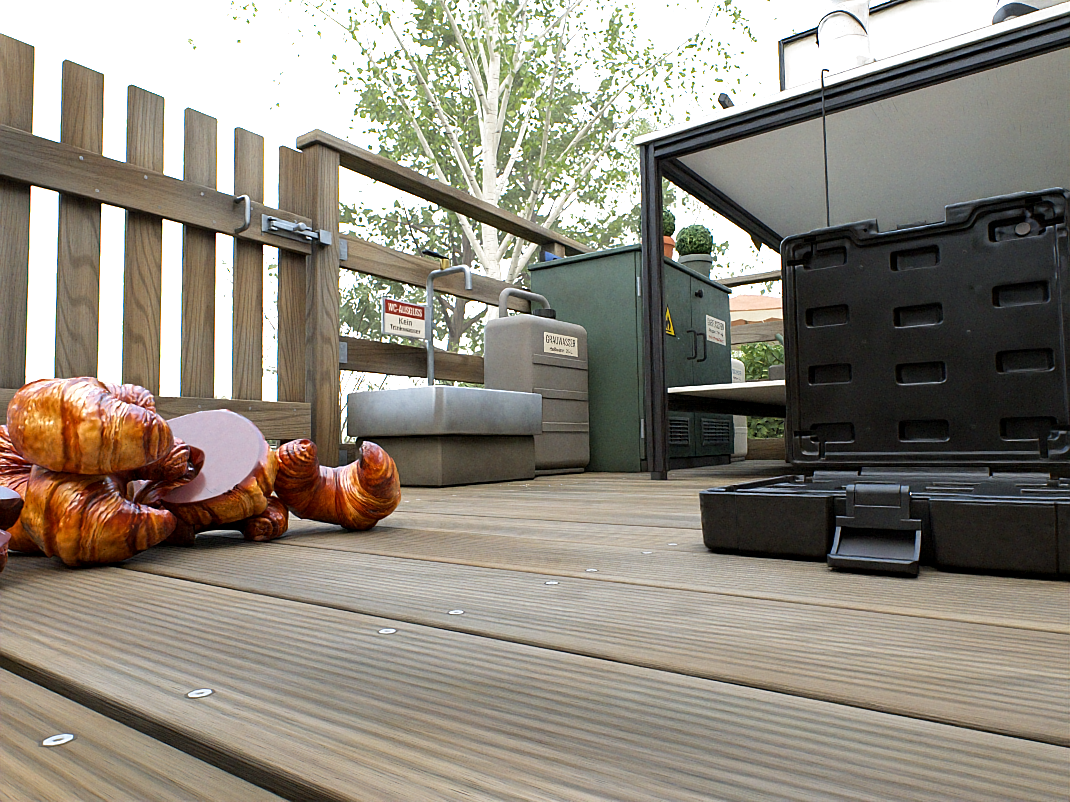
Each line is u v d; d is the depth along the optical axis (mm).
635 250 2241
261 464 674
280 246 1640
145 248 1403
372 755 209
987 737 215
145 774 201
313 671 289
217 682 277
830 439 825
